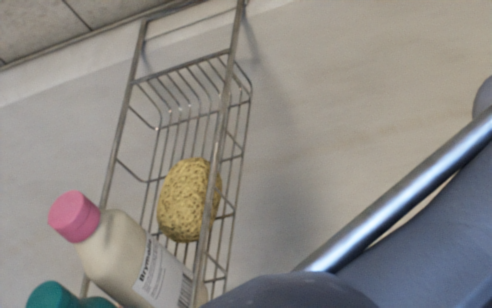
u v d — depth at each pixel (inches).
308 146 56.75
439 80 52.05
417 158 56.43
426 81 52.21
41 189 61.42
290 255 62.25
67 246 64.93
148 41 52.73
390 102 53.60
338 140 56.14
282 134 56.26
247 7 50.30
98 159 59.24
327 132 55.78
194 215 44.66
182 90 54.44
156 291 40.35
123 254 39.02
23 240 64.37
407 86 52.62
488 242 2.59
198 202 44.84
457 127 54.38
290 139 56.49
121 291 39.31
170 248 64.45
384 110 54.08
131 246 39.49
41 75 55.86
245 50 51.85
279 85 53.49
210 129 56.54
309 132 55.92
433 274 2.55
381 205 2.73
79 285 66.91
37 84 55.62
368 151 56.51
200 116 50.39
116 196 61.57
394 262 2.58
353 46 50.93
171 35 52.06
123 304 40.05
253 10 50.09
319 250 2.68
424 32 49.74
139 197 61.46
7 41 56.69
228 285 63.46
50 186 61.20
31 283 66.44
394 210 2.73
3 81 57.48
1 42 56.79
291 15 49.83
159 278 40.58
